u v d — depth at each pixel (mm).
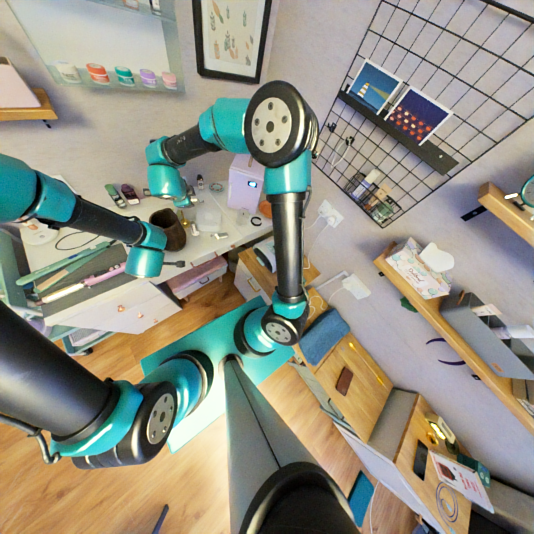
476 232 468
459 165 435
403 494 795
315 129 254
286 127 220
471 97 369
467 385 684
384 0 383
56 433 196
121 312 727
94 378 231
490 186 369
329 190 782
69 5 352
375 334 979
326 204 821
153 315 983
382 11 405
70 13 360
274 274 979
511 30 295
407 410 869
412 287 553
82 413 207
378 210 584
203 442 974
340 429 1093
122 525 742
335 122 622
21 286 520
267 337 492
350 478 1078
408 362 880
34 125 457
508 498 661
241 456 87
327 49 530
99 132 558
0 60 322
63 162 559
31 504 695
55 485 741
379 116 485
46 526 679
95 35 404
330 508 53
